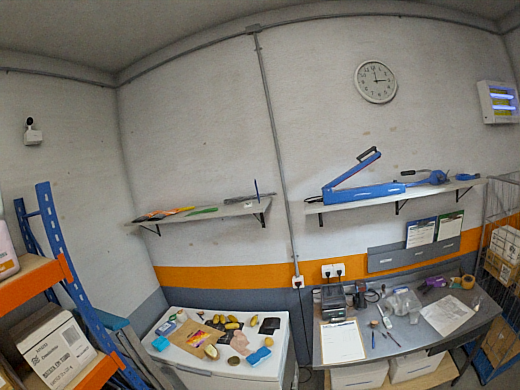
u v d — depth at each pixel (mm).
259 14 1111
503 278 739
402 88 1041
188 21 1048
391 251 1236
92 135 1189
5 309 243
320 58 1109
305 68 1140
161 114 1369
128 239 1441
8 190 561
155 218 1284
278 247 1381
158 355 1018
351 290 1322
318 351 911
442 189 873
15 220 590
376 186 975
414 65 987
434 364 866
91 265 1057
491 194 994
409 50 971
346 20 1017
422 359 874
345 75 1102
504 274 736
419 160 1101
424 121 1048
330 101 1152
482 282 1100
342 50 1071
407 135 1092
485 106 856
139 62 1329
